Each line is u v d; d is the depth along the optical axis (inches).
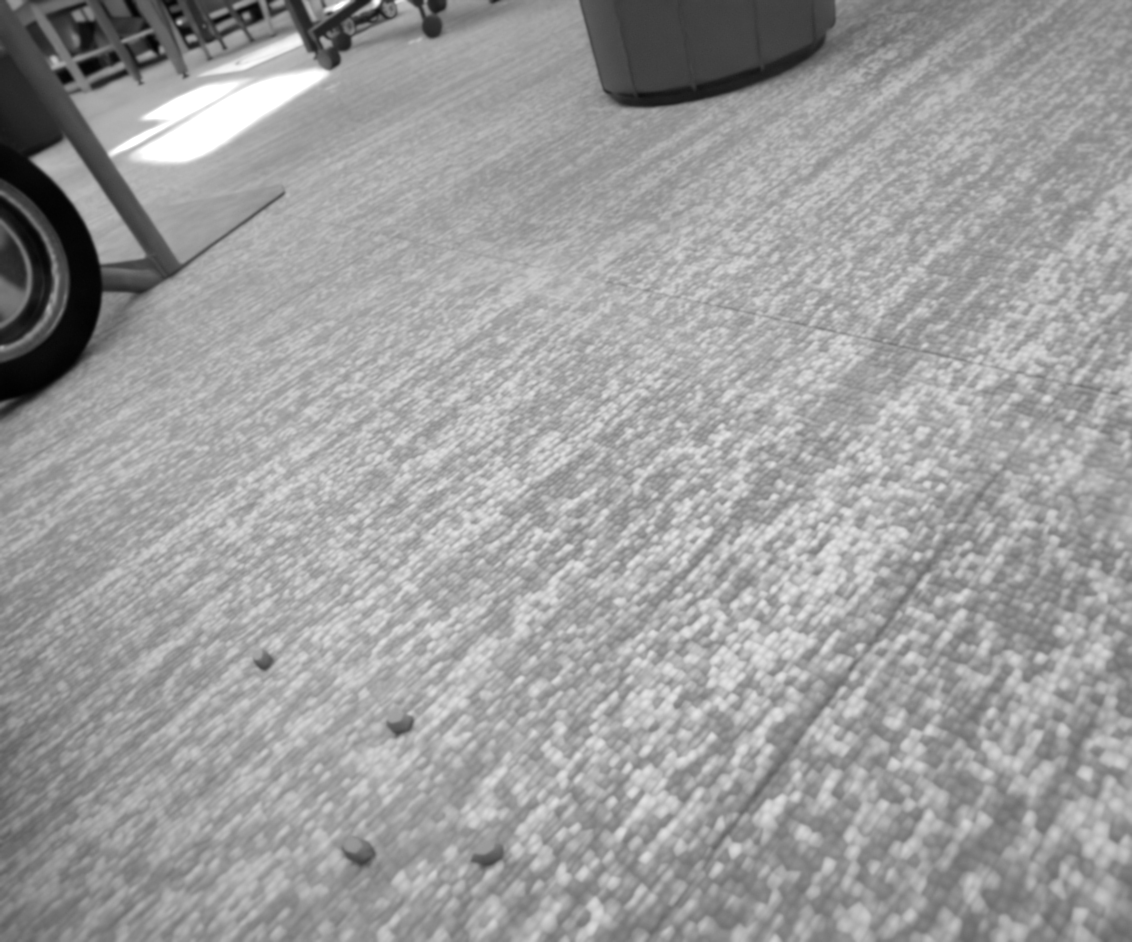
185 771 12.22
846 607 11.01
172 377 25.27
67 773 12.93
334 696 12.54
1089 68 23.09
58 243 27.98
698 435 14.99
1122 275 14.97
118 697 14.03
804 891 8.37
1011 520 11.32
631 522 13.67
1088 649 9.50
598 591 12.64
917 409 13.75
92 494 20.53
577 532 13.88
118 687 14.24
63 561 18.30
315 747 11.85
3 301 26.73
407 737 11.50
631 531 13.49
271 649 13.83
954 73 26.00
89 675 14.75
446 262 25.97
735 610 11.55
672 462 14.60
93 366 28.43
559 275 22.53
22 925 10.90
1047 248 16.43
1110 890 7.57
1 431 26.09
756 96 30.21
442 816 10.33
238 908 10.15
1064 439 12.21
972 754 8.95
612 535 13.56
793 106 28.07
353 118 51.63
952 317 15.53
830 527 12.24
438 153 37.64
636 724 10.56
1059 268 15.75
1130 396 12.50
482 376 19.25
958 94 24.47
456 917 9.24
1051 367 13.57
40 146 97.27
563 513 14.38
